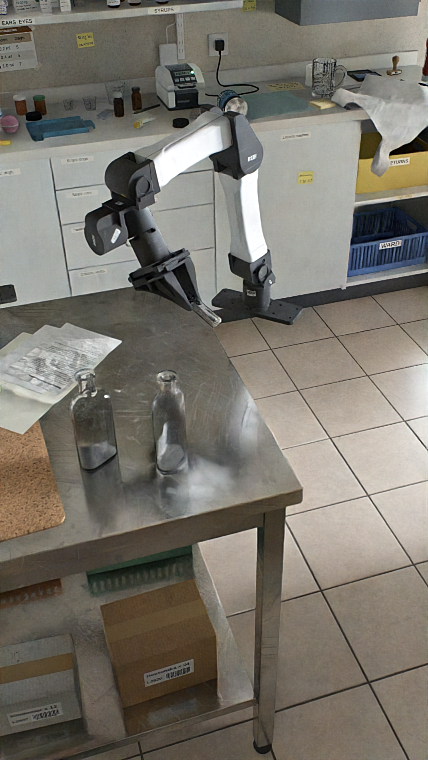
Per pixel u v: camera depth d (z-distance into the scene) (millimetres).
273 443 1289
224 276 3066
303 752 1750
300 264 3146
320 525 2318
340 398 2830
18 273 2783
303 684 1889
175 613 1599
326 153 2880
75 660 1646
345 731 1789
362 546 2247
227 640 1724
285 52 3106
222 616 1777
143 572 1887
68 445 1295
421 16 3193
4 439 1305
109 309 1661
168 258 1289
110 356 1512
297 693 1870
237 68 3078
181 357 1505
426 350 3077
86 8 2627
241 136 1323
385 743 1764
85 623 1769
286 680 1899
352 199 3039
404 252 3367
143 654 1521
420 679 1894
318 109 2805
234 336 3190
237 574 2172
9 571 1109
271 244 3045
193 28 2941
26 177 2584
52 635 1744
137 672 1535
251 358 3055
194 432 1317
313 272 3191
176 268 1313
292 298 3313
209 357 1503
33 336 1576
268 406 2799
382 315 3303
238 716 1824
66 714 1559
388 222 3607
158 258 1287
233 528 1246
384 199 3096
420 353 3060
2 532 1131
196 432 1317
